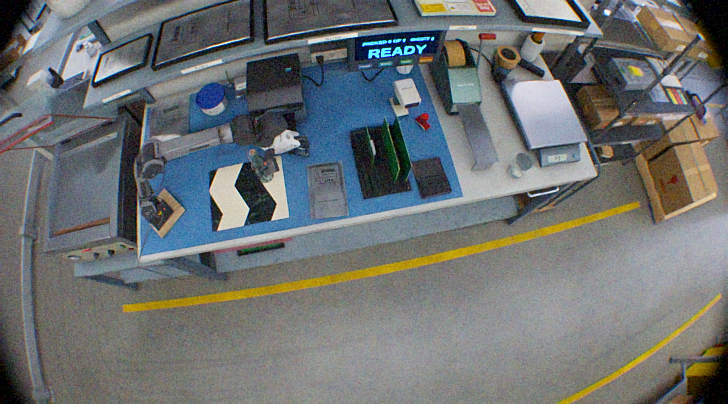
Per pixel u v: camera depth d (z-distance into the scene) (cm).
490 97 136.3
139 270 183.9
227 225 118.2
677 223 216.2
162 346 186.6
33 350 164.6
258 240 117.5
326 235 192.9
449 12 91.5
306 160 125.9
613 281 202.4
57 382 169.4
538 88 130.9
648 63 147.7
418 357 189.8
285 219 119.4
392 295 200.5
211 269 178.6
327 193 121.0
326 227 119.1
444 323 195.8
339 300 199.2
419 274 204.2
